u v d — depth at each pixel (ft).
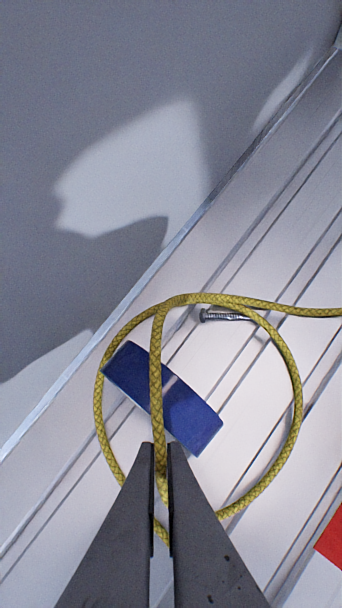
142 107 0.500
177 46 0.485
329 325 0.823
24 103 0.350
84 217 0.538
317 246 0.916
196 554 0.379
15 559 0.749
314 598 0.688
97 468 0.755
